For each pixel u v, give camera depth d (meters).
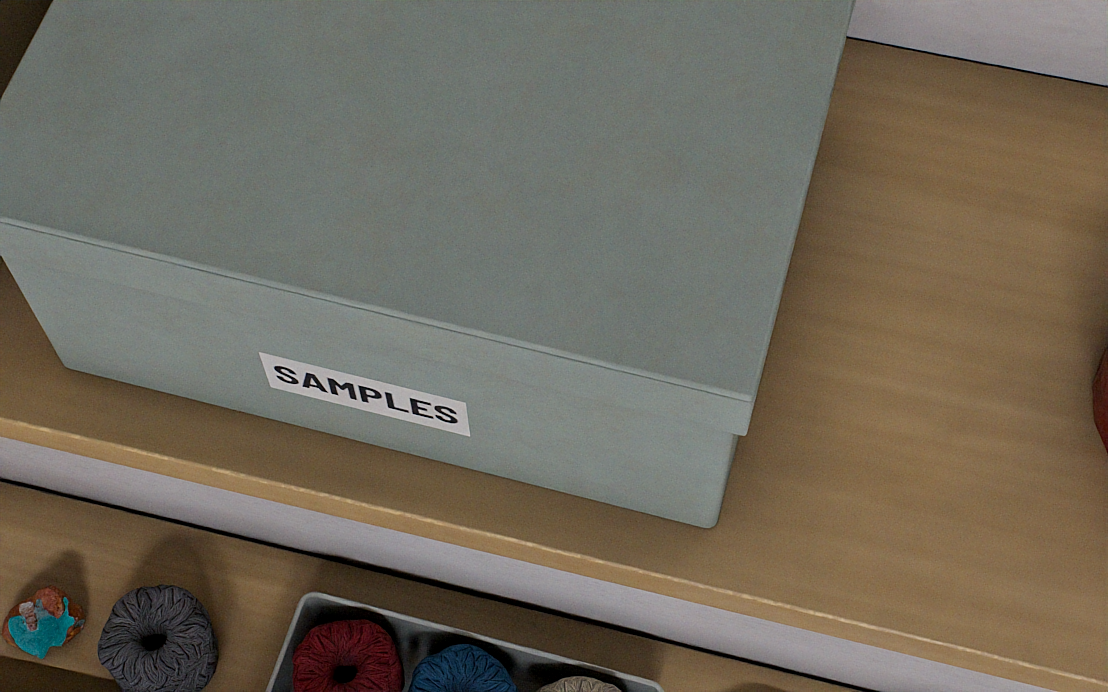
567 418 0.538
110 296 0.552
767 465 0.596
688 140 0.526
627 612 1.333
